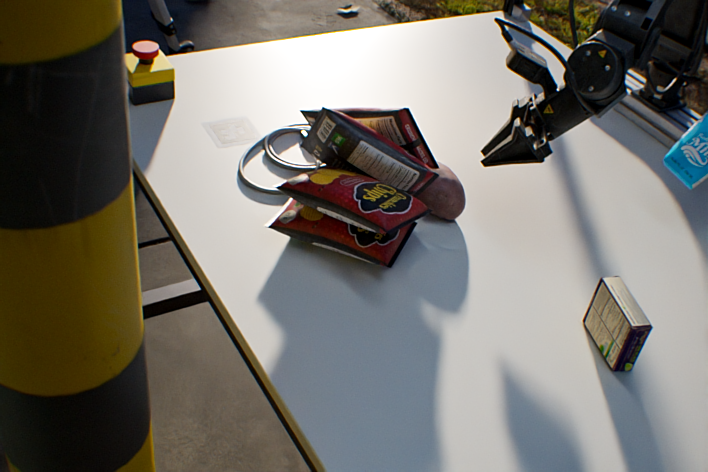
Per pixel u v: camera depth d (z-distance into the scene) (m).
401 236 1.050
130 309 0.544
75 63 0.405
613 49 0.979
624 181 1.268
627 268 1.099
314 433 0.825
